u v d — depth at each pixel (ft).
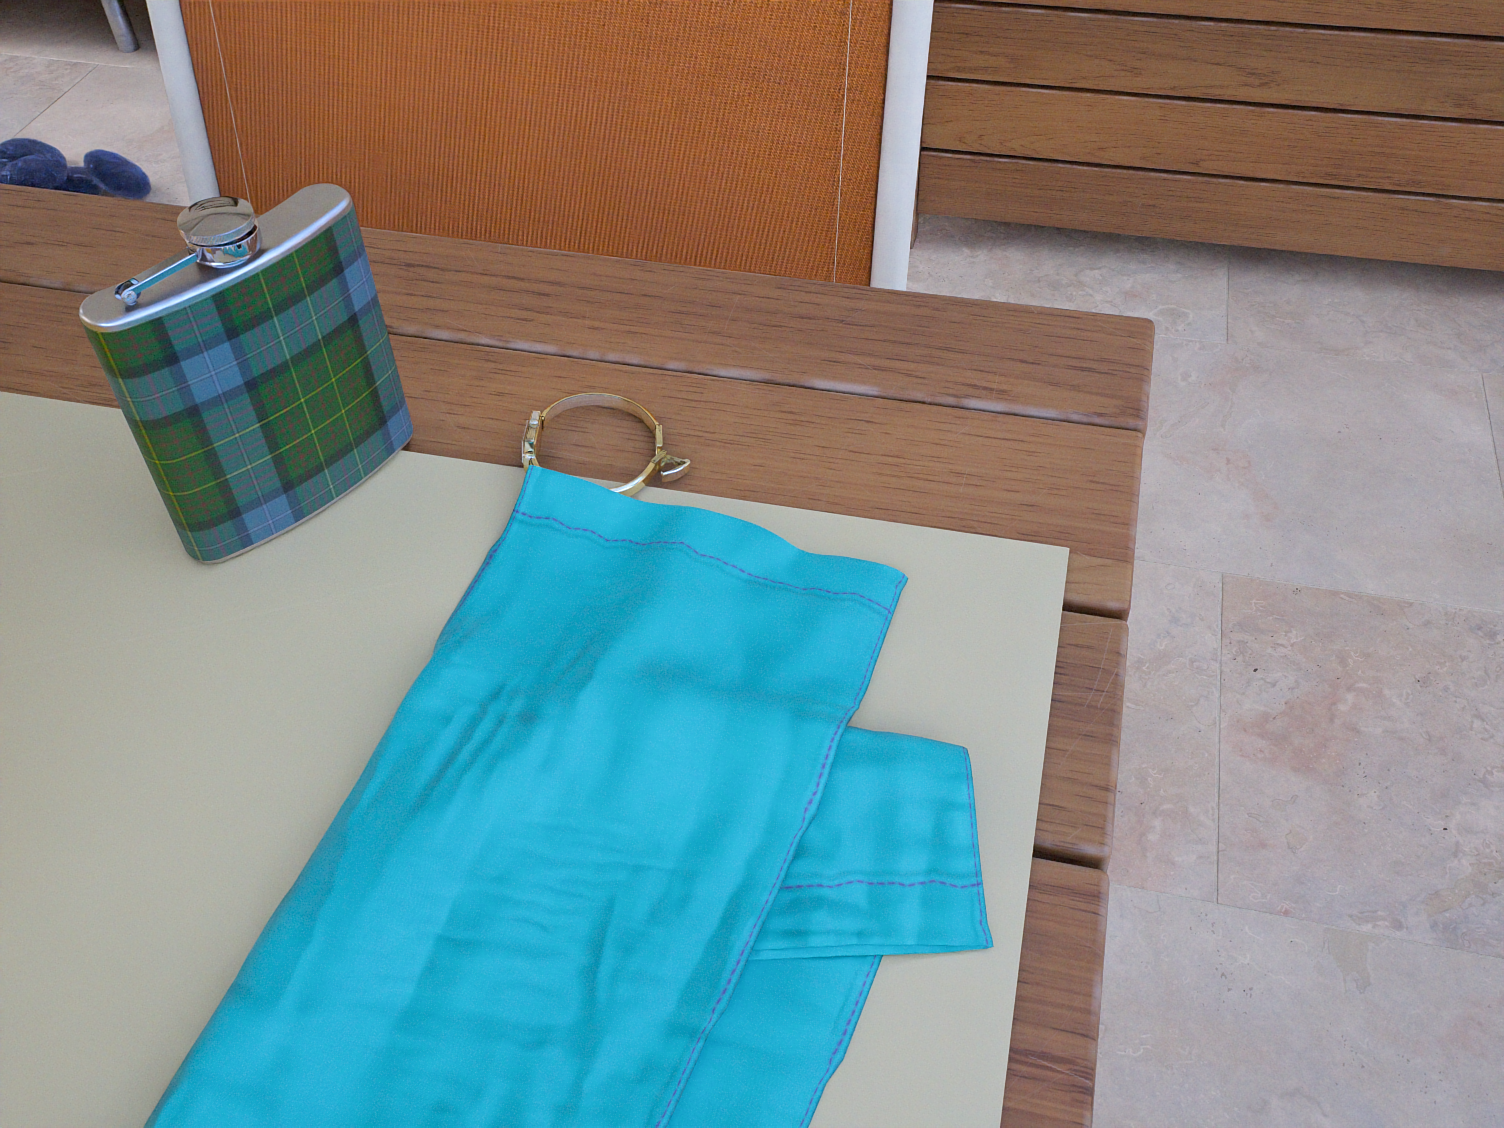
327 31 2.811
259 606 1.534
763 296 1.920
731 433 1.723
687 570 1.516
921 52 2.504
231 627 1.513
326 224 1.458
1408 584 4.844
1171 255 6.251
